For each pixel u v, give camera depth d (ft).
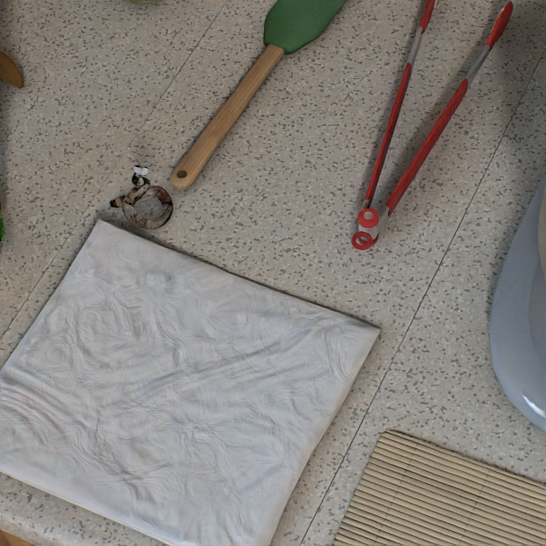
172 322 3.421
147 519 3.129
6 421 3.278
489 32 3.916
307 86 3.832
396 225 3.568
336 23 3.956
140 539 3.126
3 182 3.694
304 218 3.591
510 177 3.636
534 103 3.769
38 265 3.544
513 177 3.636
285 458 3.198
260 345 3.375
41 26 3.998
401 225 3.567
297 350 3.356
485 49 3.793
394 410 3.281
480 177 3.640
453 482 3.163
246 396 3.300
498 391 3.296
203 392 3.312
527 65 3.844
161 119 3.789
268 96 3.818
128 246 3.522
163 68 3.889
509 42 3.893
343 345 3.351
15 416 3.285
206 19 3.984
